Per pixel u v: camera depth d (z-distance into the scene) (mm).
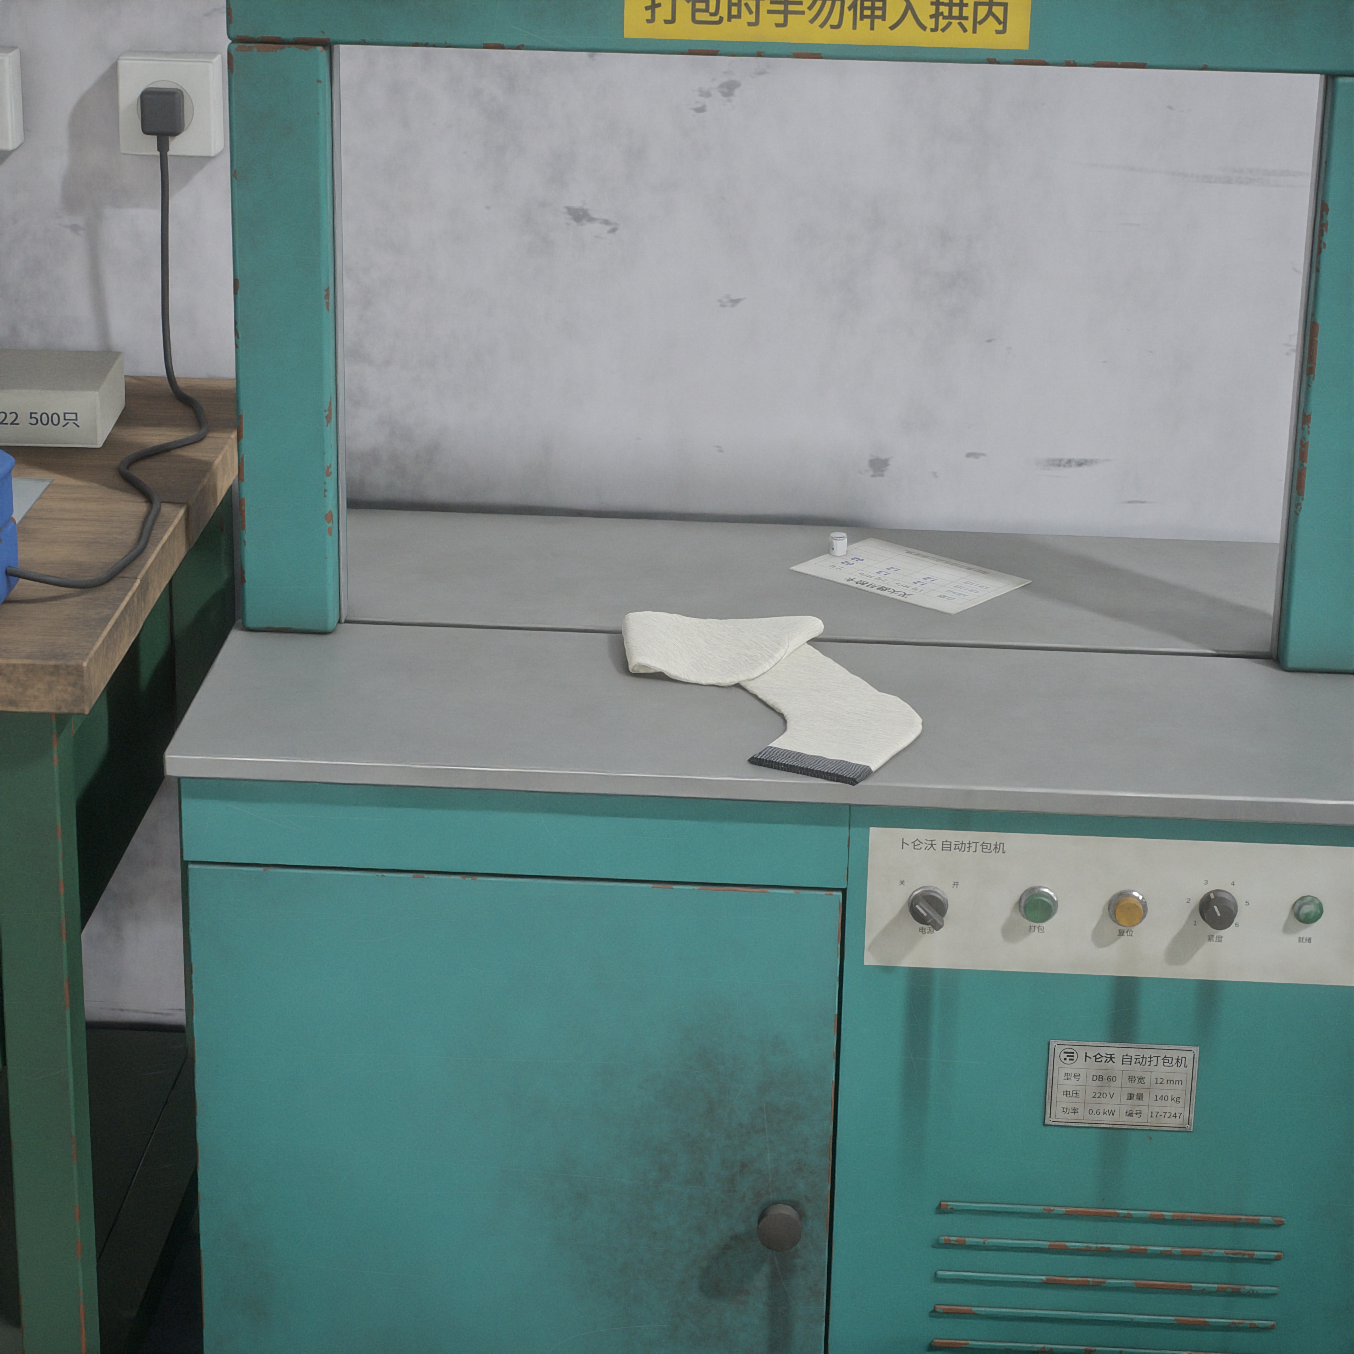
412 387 3078
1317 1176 2531
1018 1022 2501
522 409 3079
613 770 2440
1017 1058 2512
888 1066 2520
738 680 2600
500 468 3100
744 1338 2606
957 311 3023
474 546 2914
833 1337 2604
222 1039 2544
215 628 3072
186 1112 3121
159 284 3058
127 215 3038
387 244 3033
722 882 2476
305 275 2594
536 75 2972
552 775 2442
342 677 2607
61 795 2446
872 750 2468
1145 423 3048
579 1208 2575
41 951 2482
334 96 2573
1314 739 2524
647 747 2483
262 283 2598
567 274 3032
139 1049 3238
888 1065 2520
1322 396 2579
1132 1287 2573
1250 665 2673
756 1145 2548
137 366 3087
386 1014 2528
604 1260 2590
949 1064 2517
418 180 3011
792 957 2492
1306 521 2614
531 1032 2526
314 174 2566
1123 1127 2525
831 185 2990
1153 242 2990
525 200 3011
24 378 2871
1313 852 2439
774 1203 2564
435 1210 2584
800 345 3042
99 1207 2953
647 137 2985
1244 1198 2541
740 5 2502
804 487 3088
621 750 2476
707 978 2502
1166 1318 2577
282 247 2587
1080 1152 2536
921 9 2495
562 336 3053
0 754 2430
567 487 3102
